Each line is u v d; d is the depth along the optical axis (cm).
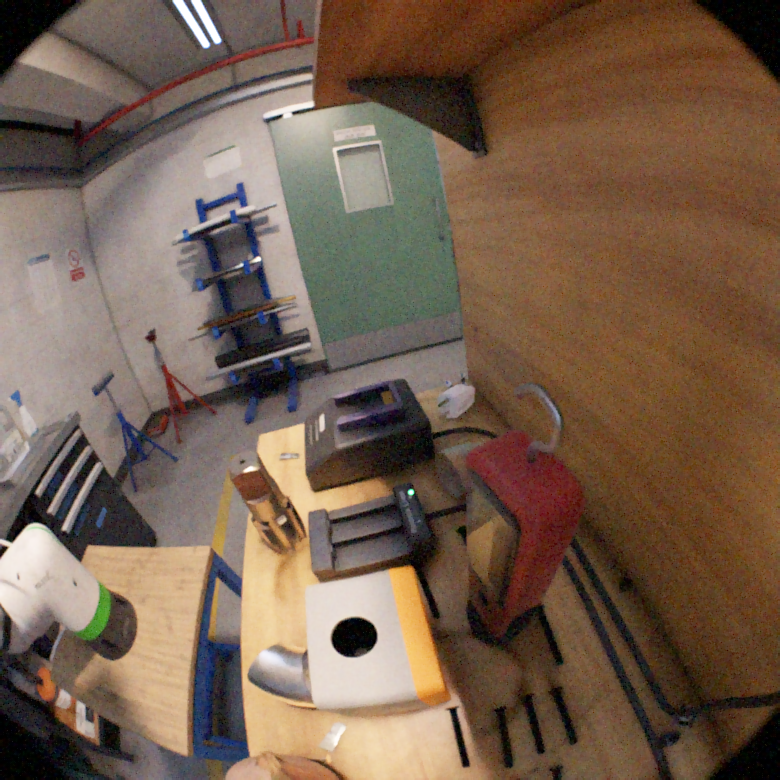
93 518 94.2
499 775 8.9
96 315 189.0
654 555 16.7
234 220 168.1
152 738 15.4
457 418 44.9
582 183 16.1
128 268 197.9
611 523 22.5
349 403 42.0
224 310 239.4
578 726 10.5
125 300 209.4
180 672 28.3
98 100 68.9
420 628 14.7
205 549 50.5
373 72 18.9
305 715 15.5
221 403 268.7
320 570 25.5
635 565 19.0
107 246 181.5
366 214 220.6
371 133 188.6
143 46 59.2
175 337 238.1
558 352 26.6
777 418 6.5
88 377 173.4
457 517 31.1
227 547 135.9
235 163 184.7
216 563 50.9
